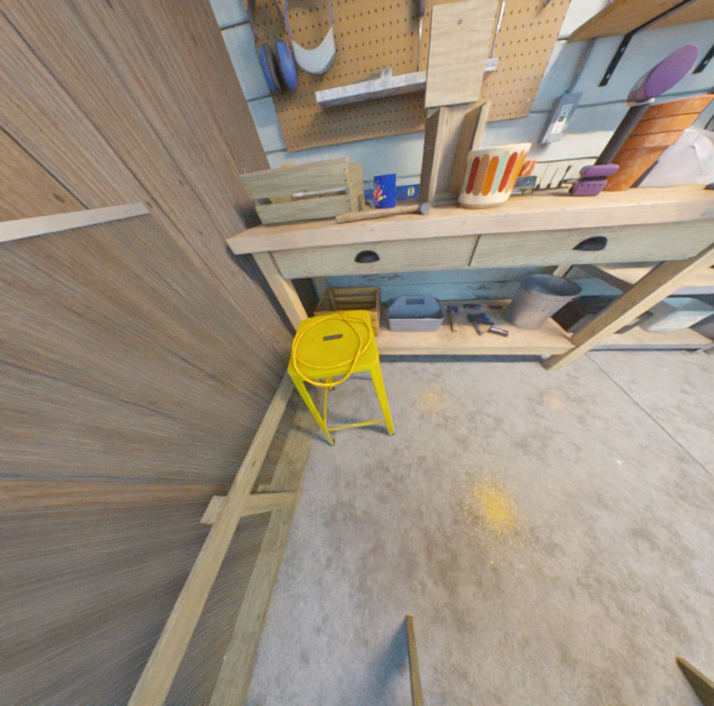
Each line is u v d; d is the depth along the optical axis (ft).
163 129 1.370
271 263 2.131
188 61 1.539
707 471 2.209
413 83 1.818
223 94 1.881
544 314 2.965
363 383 3.734
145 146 1.267
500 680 1.432
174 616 0.938
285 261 2.134
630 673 1.388
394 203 1.908
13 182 0.802
